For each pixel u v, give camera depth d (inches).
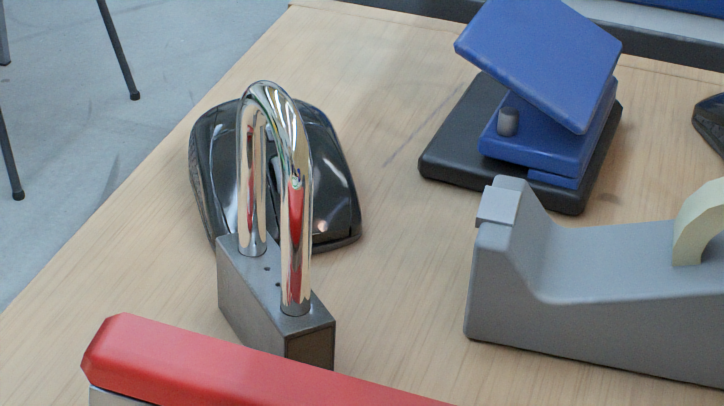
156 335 13.21
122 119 88.64
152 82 94.20
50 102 90.57
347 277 18.21
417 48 25.64
